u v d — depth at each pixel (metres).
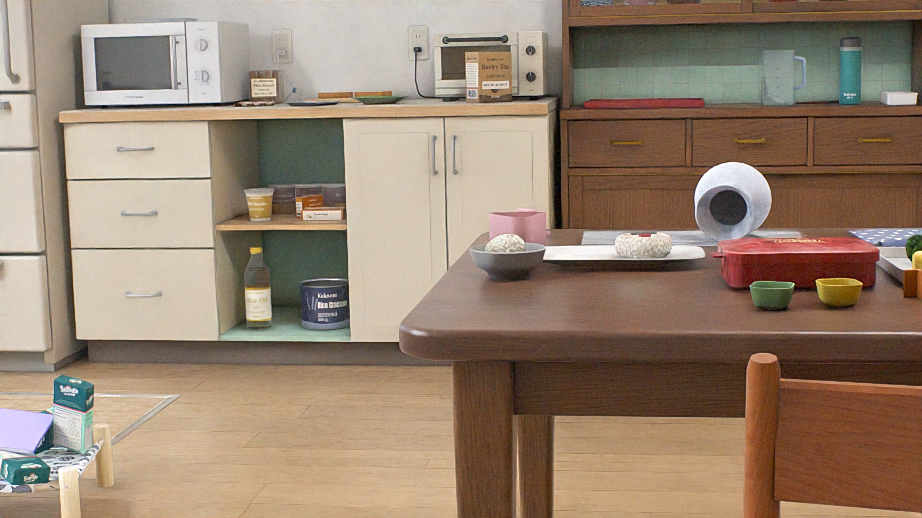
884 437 0.994
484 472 1.543
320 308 4.747
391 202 4.535
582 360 1.461
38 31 4.552
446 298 1.672
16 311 4.603
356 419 3.997
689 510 3.134
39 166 4.562
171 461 3.607
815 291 1.666
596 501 3.213
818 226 4.544
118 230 4.676
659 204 4.581
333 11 5.078
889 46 4.819
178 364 4.779
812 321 1.480
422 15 5.037
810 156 4.484
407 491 3.318
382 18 5.058
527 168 4.460
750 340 1.432
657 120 4.530
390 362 4.693
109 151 4.639
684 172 4.545
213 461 3.600
